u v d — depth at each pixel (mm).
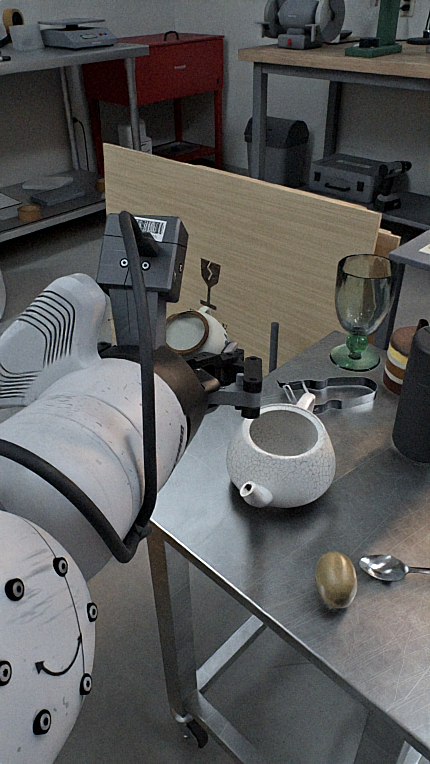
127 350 309
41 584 134
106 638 1260
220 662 1074
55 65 2517
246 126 3373
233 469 659
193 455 744
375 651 526
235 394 354
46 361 282
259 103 2700
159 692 1163
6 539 134
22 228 2761
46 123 3388
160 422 265
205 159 4075
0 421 1881
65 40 2680
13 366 286
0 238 2700
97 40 2726
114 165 1716
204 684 1042
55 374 283
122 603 1329
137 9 3518
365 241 1220
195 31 3659
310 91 3275
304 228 1317
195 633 1265
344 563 549
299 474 625
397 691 497
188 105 3971
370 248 1217
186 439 300
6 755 116
